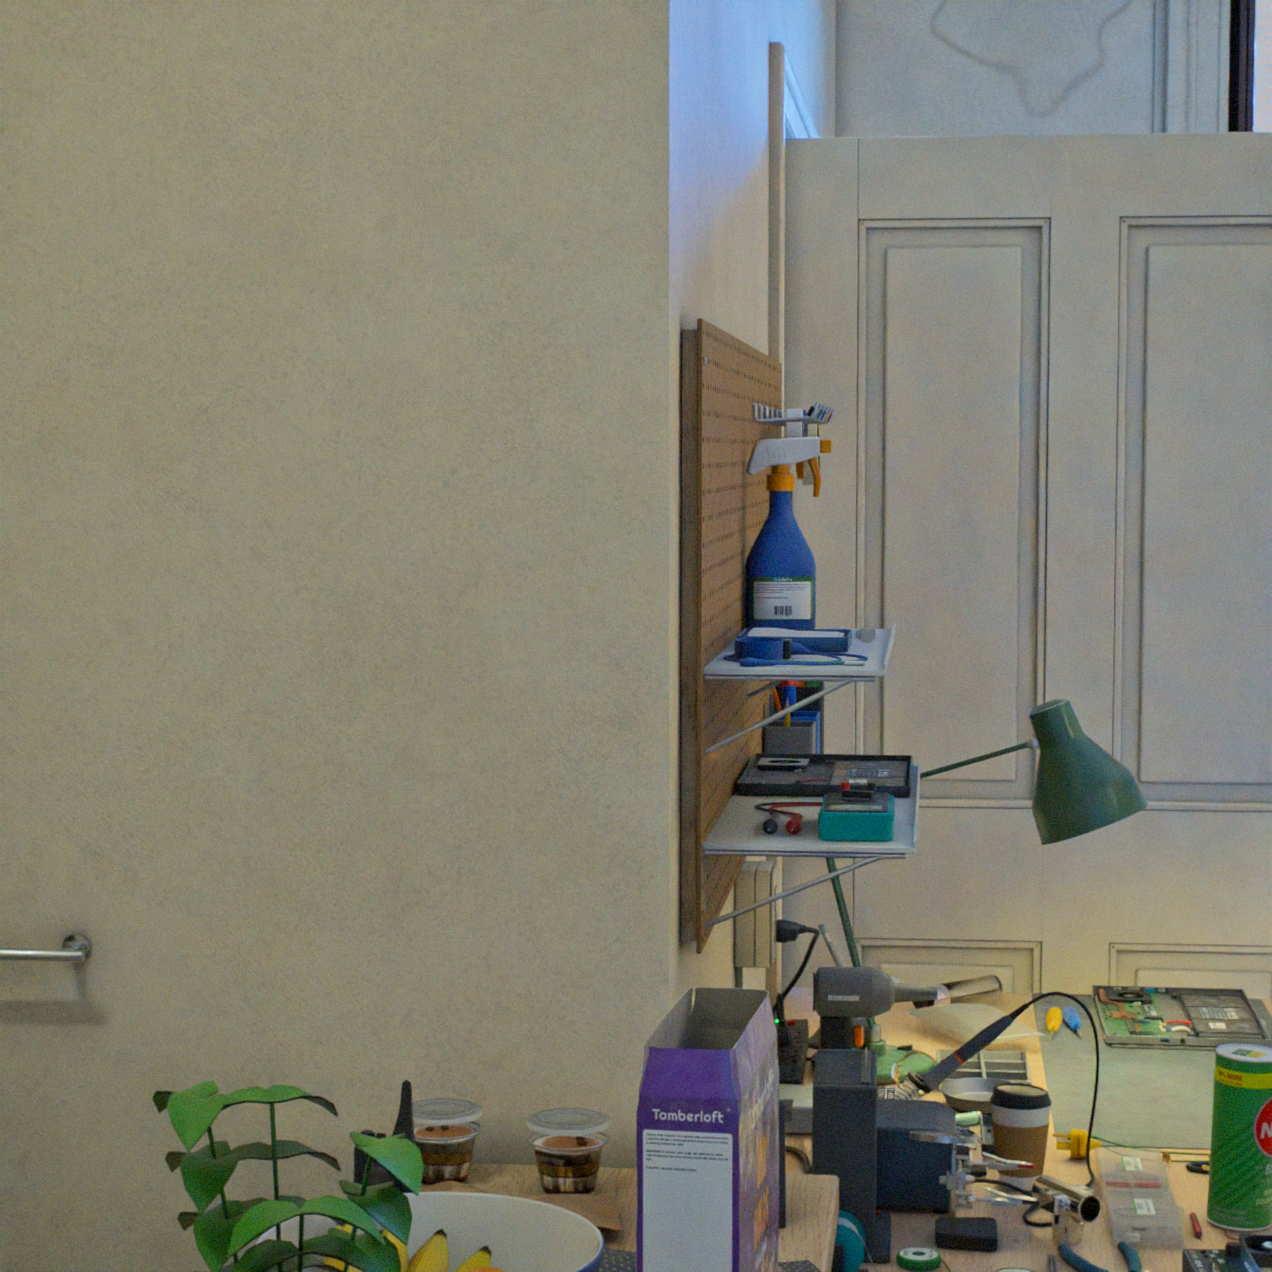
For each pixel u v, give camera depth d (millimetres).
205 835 2375
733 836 2465
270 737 2360
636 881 2329
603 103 2278
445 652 2334
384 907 2360
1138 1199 2584
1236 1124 2545
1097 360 3687
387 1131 2376
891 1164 2609
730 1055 1557
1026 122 5787
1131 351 3693
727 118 2889
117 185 2338
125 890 2389
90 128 2337
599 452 2302
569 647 2320
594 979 2340
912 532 3739
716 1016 1742
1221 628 3703
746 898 3079
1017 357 3704
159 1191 2408
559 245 2293
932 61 5802
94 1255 2421
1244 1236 2491
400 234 2309
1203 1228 2565
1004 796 3762
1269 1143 2550
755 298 3355
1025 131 5789
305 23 2305
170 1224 2409
